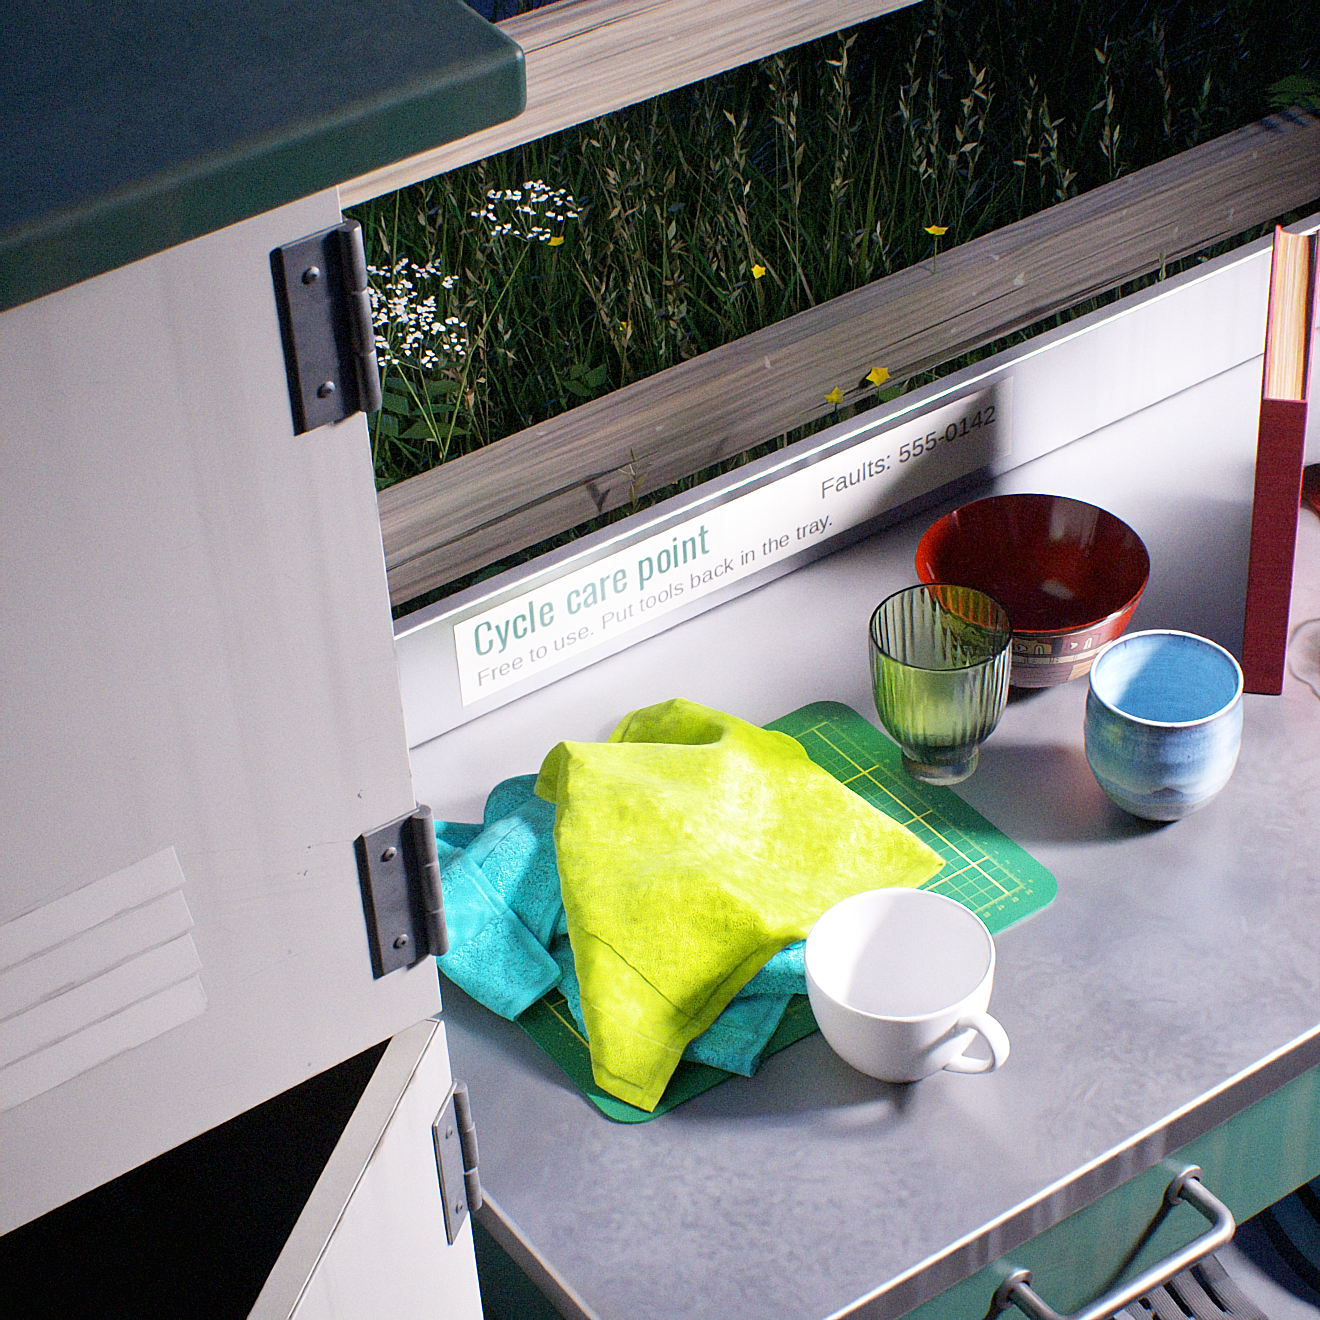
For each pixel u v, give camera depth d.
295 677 1.164
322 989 1.256
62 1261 1.671
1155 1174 1.689
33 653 1.086
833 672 1.912
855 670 1.913
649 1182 1.598
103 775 1.132
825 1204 1.580
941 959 1.667
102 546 1.081
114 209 0.944
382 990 1.277
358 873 1.235
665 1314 1.530
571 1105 1.642
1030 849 1.780
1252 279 2.113
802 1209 1.579
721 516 1.927
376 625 1.175
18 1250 1.732
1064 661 1.834
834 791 1.791
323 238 1.069
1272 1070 1.650
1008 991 1.692
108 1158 1.231
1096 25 3.360
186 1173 1.733
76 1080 1.200
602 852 1.702
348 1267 1.238
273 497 1.115
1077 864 1.768
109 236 0.948
